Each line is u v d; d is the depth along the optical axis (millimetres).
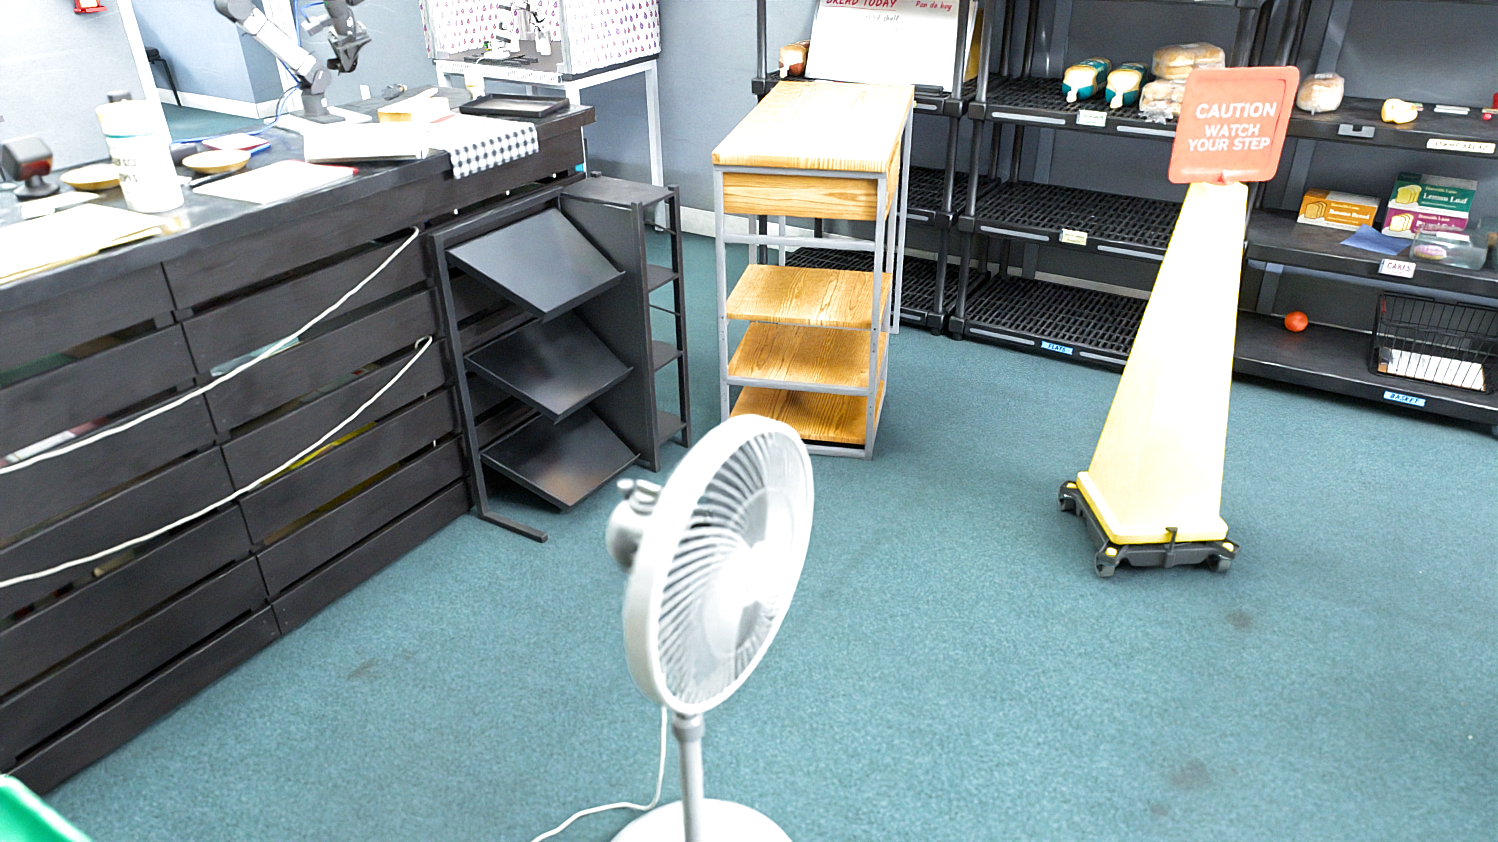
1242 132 2284
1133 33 3756
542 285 2703
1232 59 3121
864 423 3337
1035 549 2829
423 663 2453
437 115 2791
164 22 7776
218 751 2217
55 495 1964
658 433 3221
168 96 8154
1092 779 2126
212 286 2135
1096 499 2780
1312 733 2230
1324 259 3320
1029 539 2871
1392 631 2518
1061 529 2912
